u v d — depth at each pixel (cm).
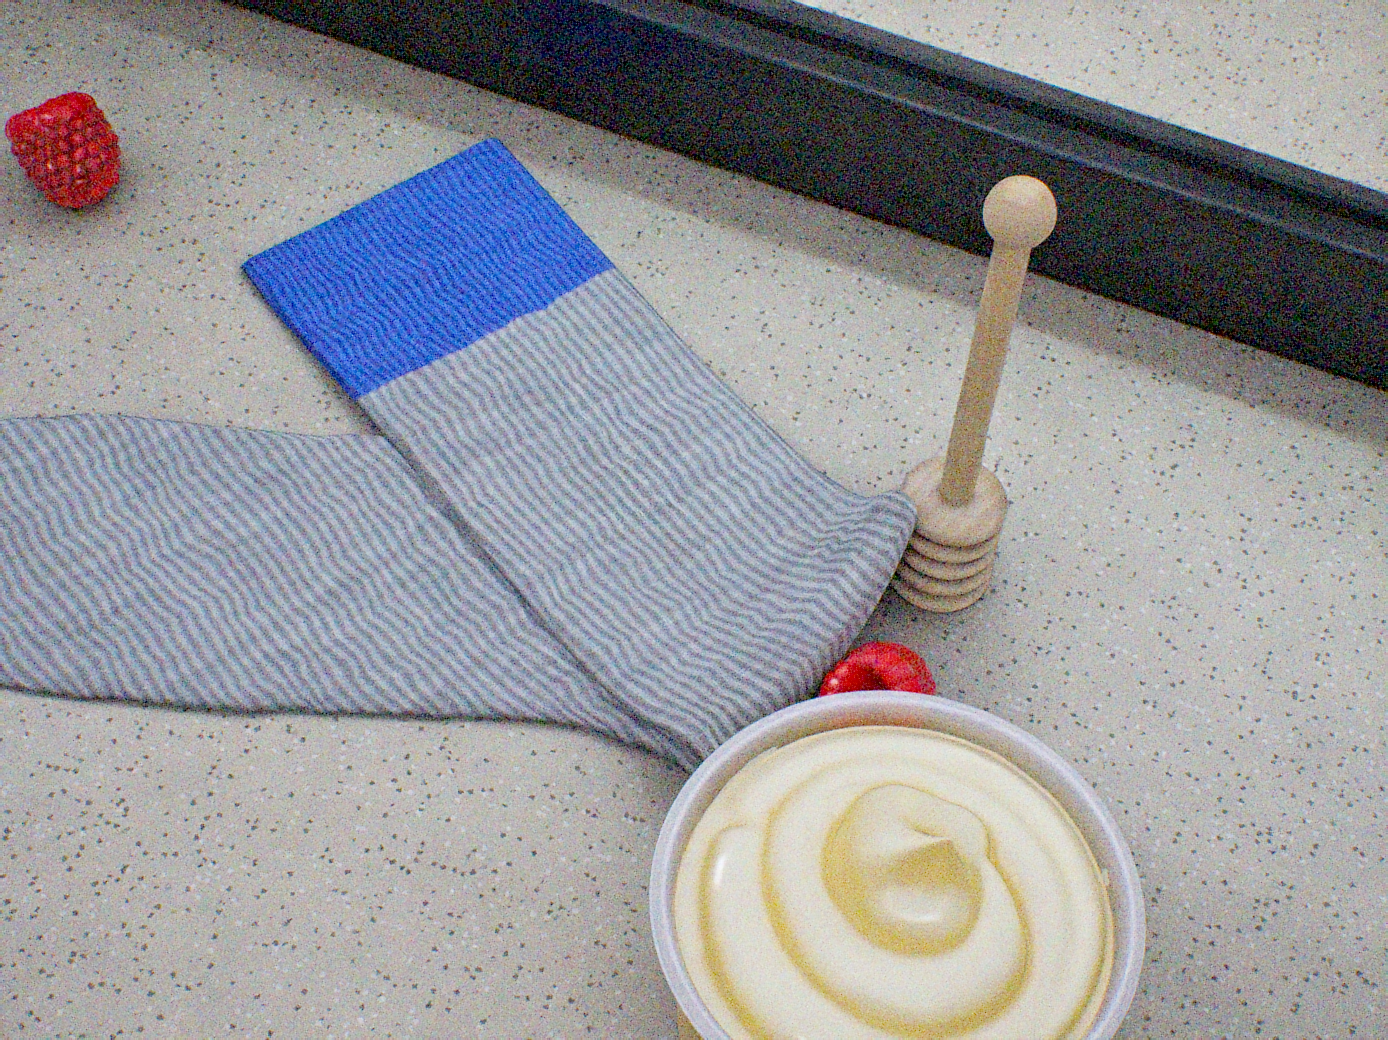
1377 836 56.2
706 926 49.1
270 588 57.4
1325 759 57.1
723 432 60.0
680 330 62.1
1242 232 60.0
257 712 56.1
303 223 63.1
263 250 62.6
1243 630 58.7
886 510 55.9
